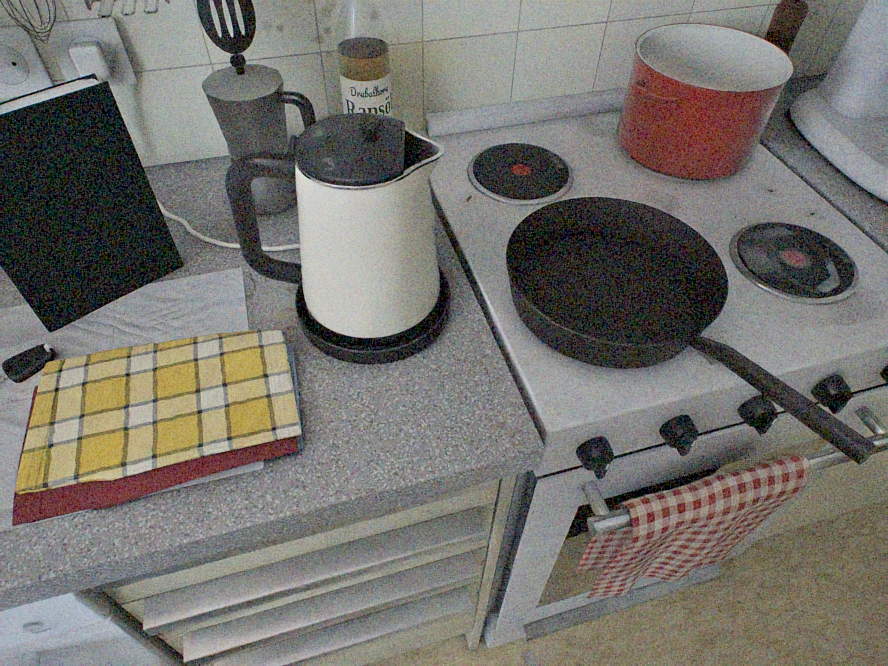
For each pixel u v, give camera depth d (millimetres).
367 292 604
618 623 1351
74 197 618
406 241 583
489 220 833
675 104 811
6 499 552
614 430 653
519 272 746
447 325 705
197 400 606
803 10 936
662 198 875
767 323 716
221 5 711
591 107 1014
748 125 829
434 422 617
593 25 943
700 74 971
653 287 733
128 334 685
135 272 717
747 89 936
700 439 728
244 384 620
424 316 666
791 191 893
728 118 813
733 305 734
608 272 749
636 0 933
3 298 719
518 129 991
